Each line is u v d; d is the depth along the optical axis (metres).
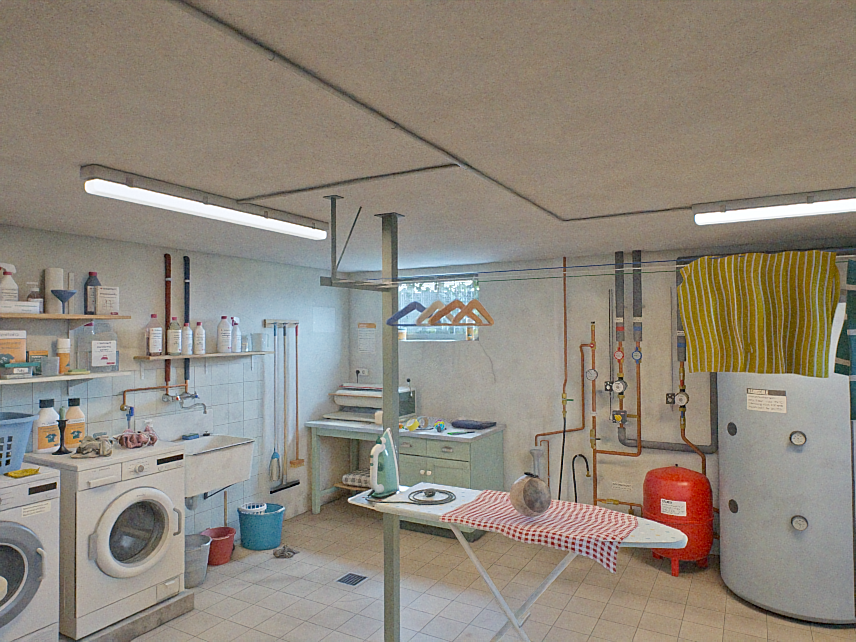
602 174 2.146
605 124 1.625
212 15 1.053
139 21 1.072
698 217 2.651
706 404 4.054
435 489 2.519
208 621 3.132
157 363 3.806
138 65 1.248
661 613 3.184
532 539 1.972
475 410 4.942
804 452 3.039
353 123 1.604
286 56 1.212
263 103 1.459
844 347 1.867
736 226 3.249
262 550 4.148
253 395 4.531
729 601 3.319
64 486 2.799
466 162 1.981
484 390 4.902
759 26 1.105
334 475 5.392
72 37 1.128
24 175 2.104
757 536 3.184
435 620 3.125
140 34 1.119
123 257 3.611
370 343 5.497
